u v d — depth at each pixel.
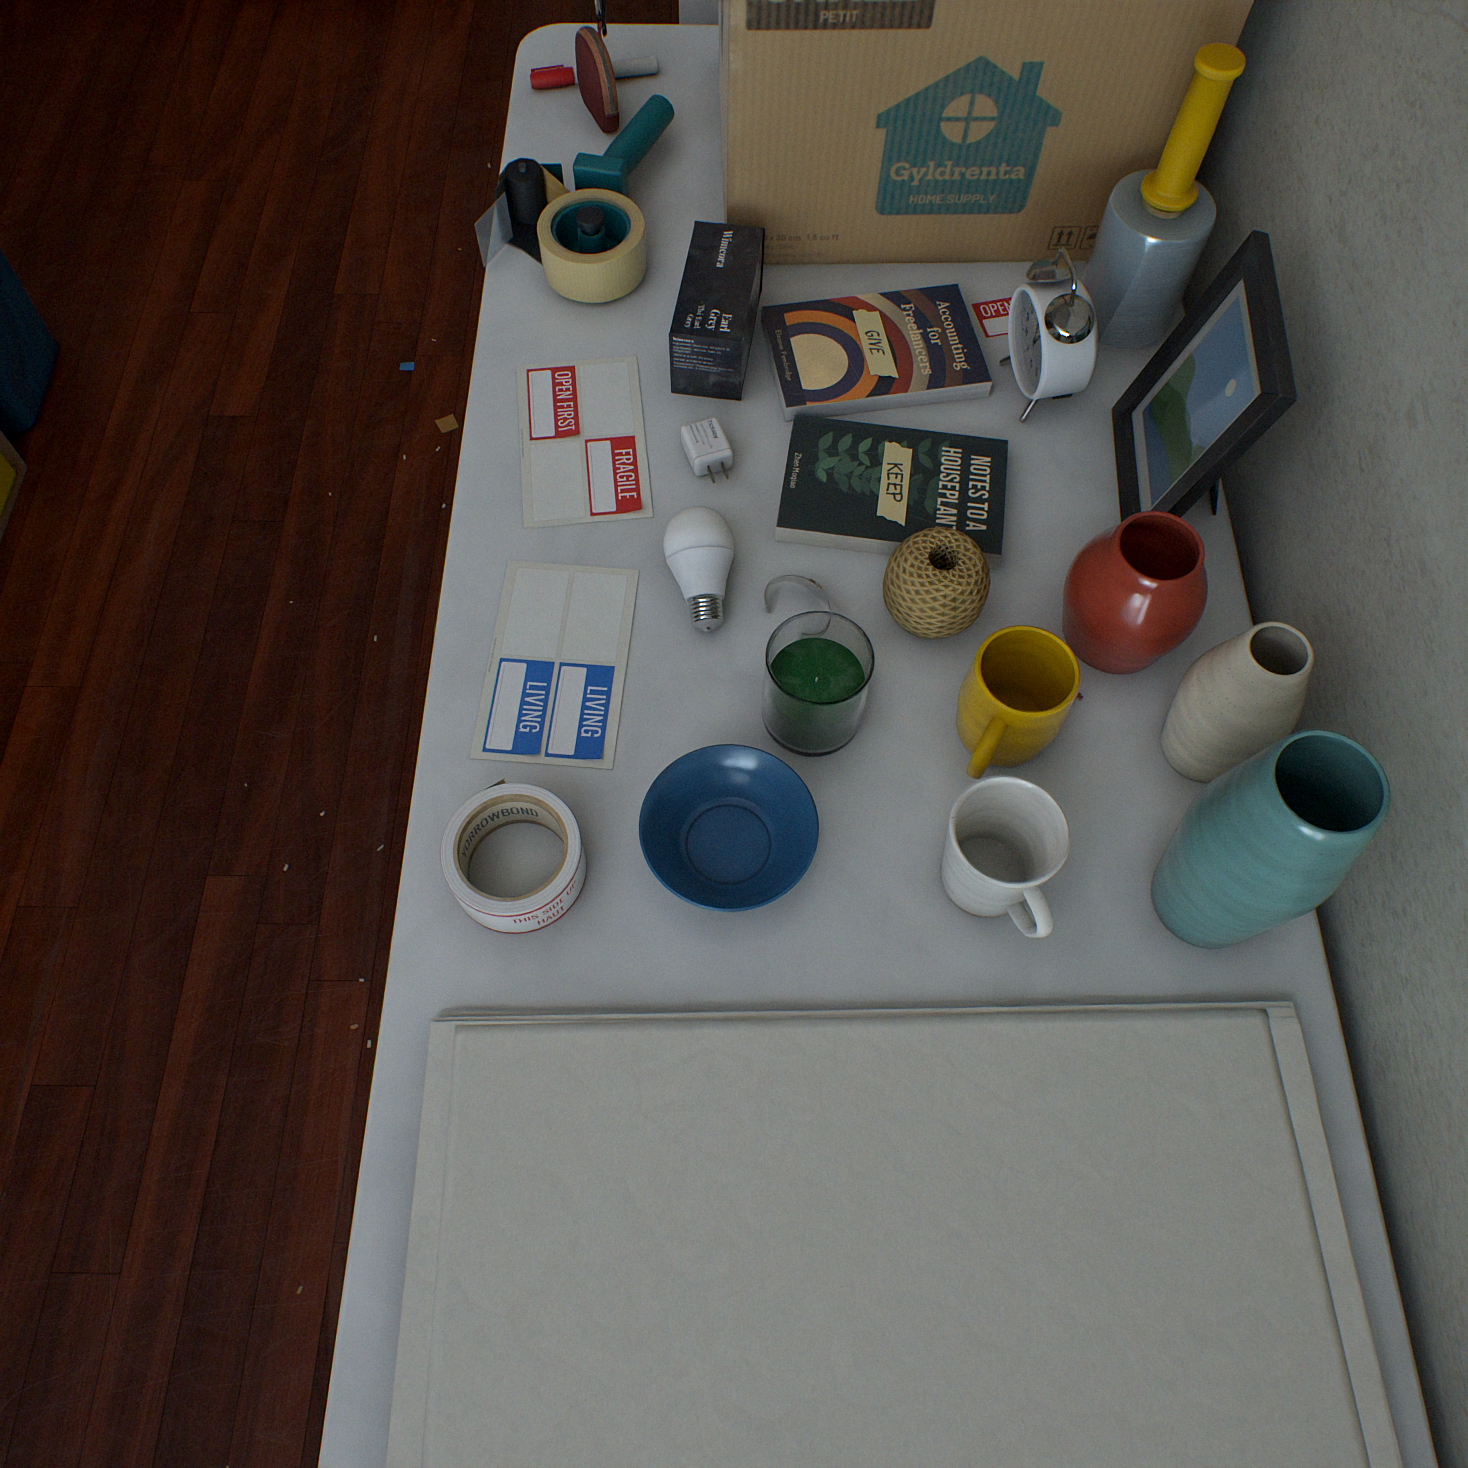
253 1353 1.420
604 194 1.167
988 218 1.154
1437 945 0.776
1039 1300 0.762
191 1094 1.553
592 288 1.151
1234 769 0.772
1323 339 0.935
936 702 0.977
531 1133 0.807
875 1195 0.790
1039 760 0.954
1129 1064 0.829
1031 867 0.888
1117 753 0.957
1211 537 1.052
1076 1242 0.778
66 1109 1.545
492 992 0.869
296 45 2.515
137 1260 1.465
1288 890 0.749
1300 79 0.978
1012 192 1.128
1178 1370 0.745
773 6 0.967
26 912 1.663
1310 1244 0.778
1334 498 0.915
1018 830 0.890
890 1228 0.781
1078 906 0.899
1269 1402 0.737
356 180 2.330
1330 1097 0.837
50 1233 1.478
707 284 1.083
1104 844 0.922
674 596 1.023
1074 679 0.884
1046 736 0.902
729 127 1.063
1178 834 0.822
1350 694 0.888
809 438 1.076
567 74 1.308
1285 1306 0.761
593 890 0.904
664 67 1.338
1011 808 0.874
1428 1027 0.785
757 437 1.101
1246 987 0.872
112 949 1.640
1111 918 0.895
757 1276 0.768
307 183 2.326
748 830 0.918
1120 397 1.098
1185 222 1.047
